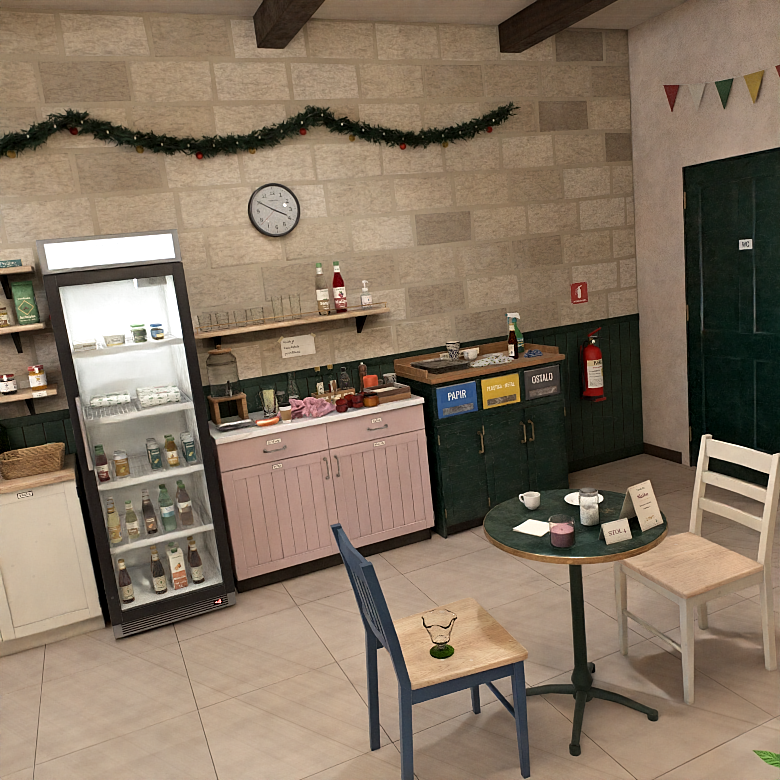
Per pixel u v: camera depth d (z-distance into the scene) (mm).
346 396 3950
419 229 4424
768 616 2625
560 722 2520
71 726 2804
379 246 4328
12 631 3350
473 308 4663
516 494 4377
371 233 4295
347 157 4168
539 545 2253
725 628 2992
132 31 3613
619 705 2577
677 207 4746
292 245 4103
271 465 3719
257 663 3111
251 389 4115
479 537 4204
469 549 4052
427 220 4439
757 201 4201
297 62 3978
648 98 4811
